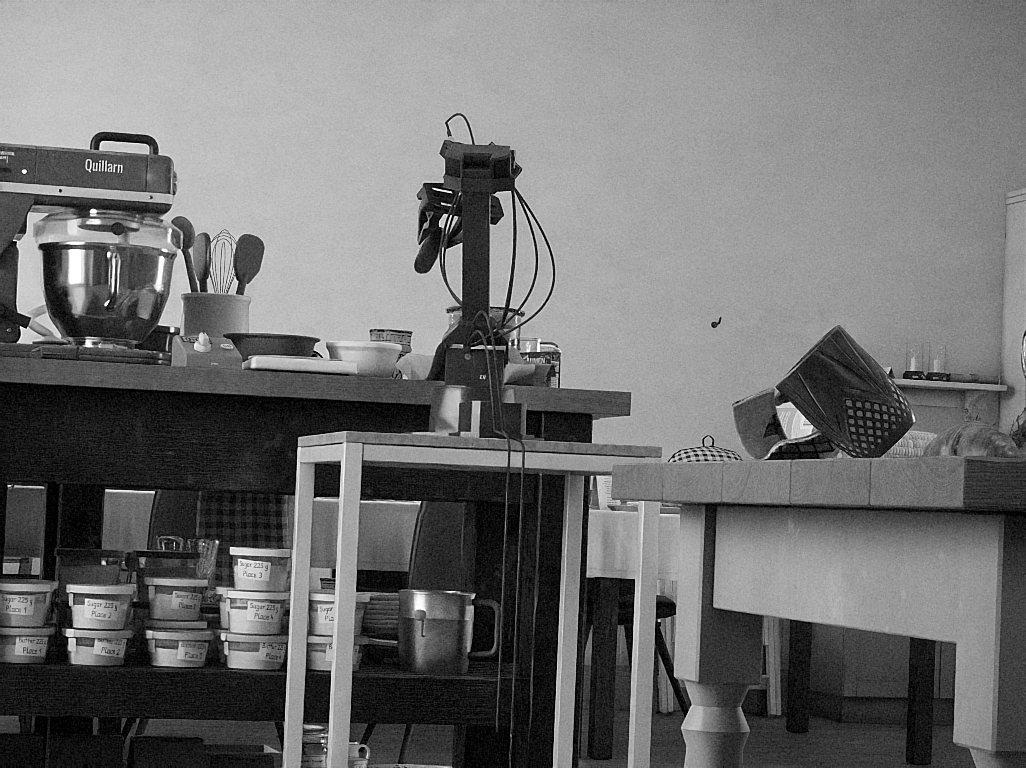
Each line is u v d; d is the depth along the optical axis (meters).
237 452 4.071
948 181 10.065
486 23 9.592
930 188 10.044
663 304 9.737
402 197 9.484
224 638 4.084
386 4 9.494
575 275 9.649
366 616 5.451
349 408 4.122
